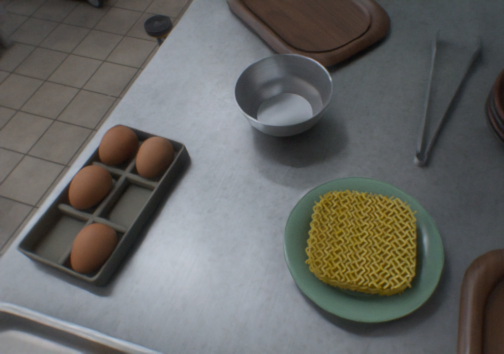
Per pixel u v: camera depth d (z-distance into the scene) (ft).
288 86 1.922
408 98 1.890
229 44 2.214
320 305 1.342
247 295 1.446
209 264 1.522
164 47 2.245
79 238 1.465
